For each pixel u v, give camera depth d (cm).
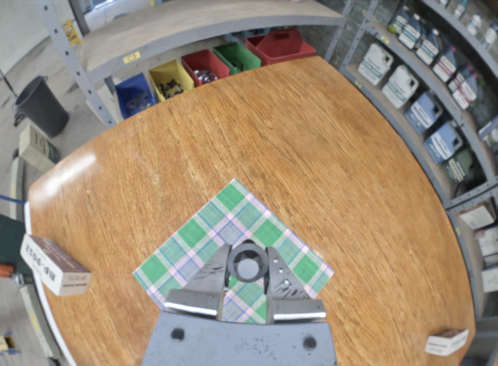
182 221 40.6
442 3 28.0
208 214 41.6
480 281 51.2
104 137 47.6
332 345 5.9
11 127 130.5
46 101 99.0
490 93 37.2
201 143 48.5
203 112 52.6
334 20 64.9
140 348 28.5
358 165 49.7
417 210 45.7
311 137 51.9
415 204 46.5
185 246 38.5
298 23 60.5
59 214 37.6
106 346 26.9
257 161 47.6
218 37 193.3
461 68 47.7
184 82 82.0
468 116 52.5
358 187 47.0
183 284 35.4
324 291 36.5
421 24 55.5
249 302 35.0
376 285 37.0
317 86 61.5
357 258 39.7
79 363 22.5
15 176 94.9
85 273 31.1
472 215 60.9
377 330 32.1
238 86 57.8
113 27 48.4
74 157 44.4
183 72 75.5
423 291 35.6
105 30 47.9
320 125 54.0
